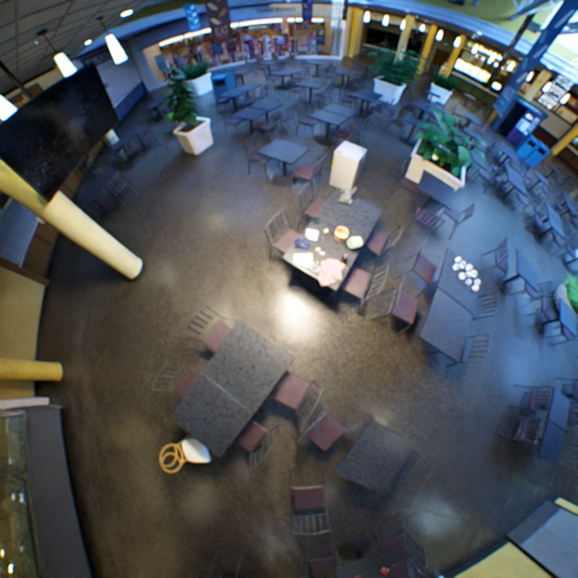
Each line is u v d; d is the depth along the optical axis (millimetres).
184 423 1936
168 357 2906
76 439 2231
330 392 2717
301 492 1842
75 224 1773
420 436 2368
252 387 2098
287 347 2952
